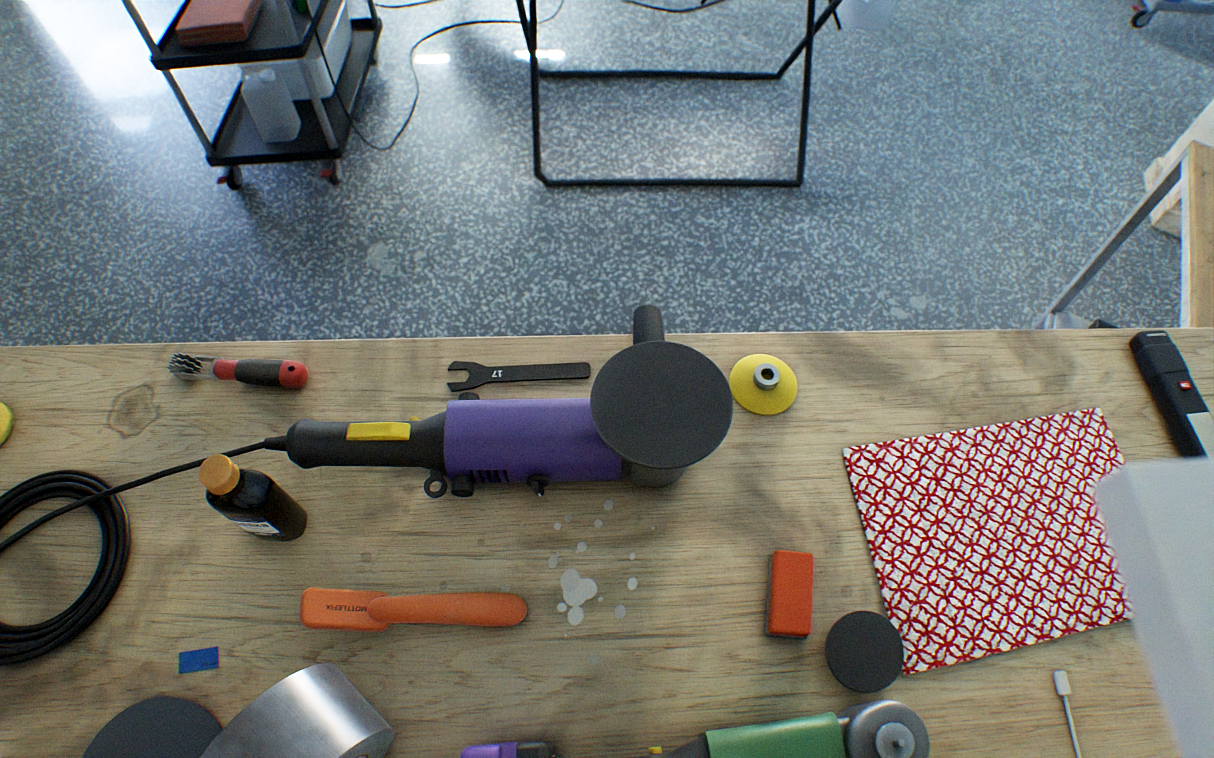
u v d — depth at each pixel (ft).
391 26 8.530
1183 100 8.393
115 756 1.745
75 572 2.045
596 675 1.969
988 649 1.995
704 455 1.913
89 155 7.271
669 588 2.112
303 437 2.110
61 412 2.350
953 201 7.106
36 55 8.330
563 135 7.428
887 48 8.549
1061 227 6.986
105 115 7.648
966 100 8.057
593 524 2.214
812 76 8.134
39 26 8.700
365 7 8.783
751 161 7.292
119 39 8.505
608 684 1.957
